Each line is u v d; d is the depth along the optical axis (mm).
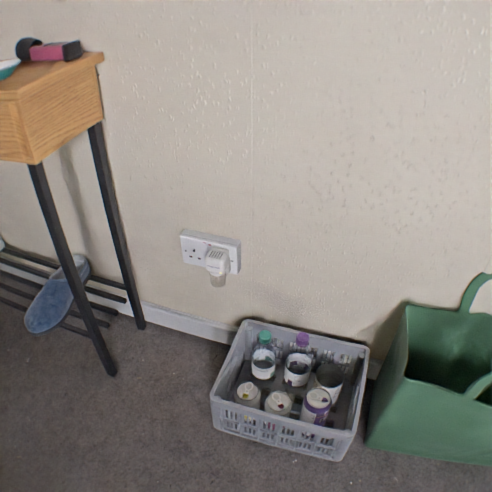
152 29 698
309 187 804
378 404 895
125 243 1100
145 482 862
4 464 860
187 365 1144
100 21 716
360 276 896
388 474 858
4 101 579
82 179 1006
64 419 988
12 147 643
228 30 658
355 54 613
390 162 710
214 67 711
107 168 901
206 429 983
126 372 1121
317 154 753
